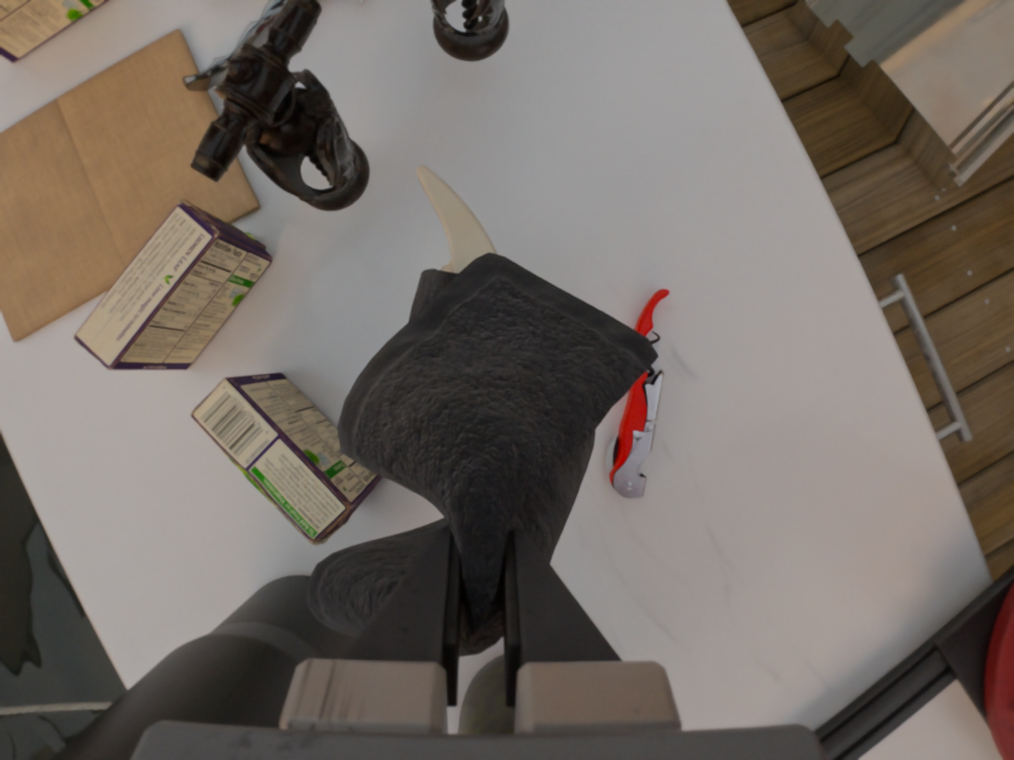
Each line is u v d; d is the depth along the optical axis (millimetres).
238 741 60
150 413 340
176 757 58
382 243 340
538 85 340
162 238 267
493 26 275
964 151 891
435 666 81
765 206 341
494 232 341
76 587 341
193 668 210
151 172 335
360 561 172
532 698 76
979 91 940
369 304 341
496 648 342
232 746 60
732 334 341
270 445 268
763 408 342
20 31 319
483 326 153
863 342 342
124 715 178
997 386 944
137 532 341
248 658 225
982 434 945
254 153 229
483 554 105
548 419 126
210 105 335
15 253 335
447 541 111
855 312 341
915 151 923
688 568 342
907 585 342
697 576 342
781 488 342
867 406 342
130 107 334
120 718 176
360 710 74
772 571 342
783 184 341
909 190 943
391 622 92
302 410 313
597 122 340
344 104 340
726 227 341
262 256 323
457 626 98
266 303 340
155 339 283
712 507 342
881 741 322
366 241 340
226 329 340
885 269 943
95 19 339
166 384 340
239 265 305
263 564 341
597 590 342
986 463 945
